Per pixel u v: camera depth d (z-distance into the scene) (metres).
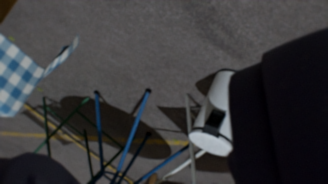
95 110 3.576
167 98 3.034
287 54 0.053
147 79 2.943
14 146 5.081
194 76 2.723
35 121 4.239
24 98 1.517
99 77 3.151
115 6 2.484
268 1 2.047
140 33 2.591
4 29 3.124
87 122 3.811
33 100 3.879
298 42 0.054
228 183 3.722
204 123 2.403
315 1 1.942
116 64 2.940
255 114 0.050
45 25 2.891
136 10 2.445
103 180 4.821
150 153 3.825
